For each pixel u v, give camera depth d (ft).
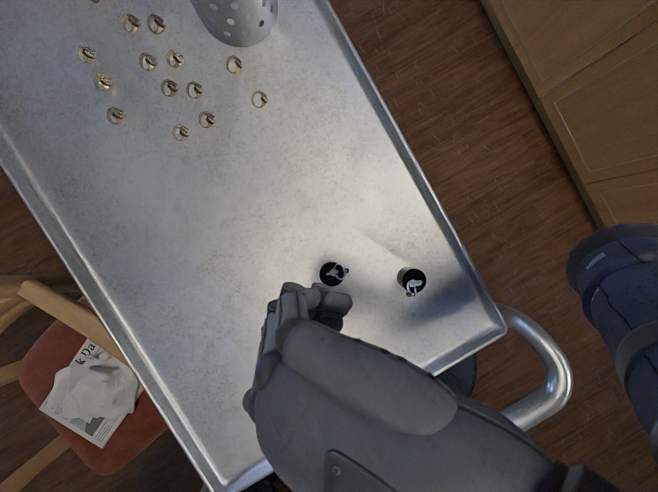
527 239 3.969
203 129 1.071
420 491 0.221
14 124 1.045
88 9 1.039
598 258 0.654
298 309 0.376
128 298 1.085
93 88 1.050
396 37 3.791
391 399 0.254
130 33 1.048
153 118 1.063
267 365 0.345
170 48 1.055
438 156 3.875
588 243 0.806
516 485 0.206
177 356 1.101
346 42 1.027
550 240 3.982
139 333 1.092
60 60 1.042
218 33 1.003
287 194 1.093
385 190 1.107
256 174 1.085
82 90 1.049
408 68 3.813
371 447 0.251
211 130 1.073
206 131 1.072
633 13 2.382
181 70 1.060
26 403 3.792
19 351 3.762
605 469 4.150
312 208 1.099
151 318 1.092
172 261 1.086
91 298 1.028
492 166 3.909
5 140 1.041
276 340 0.331
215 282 1.096
